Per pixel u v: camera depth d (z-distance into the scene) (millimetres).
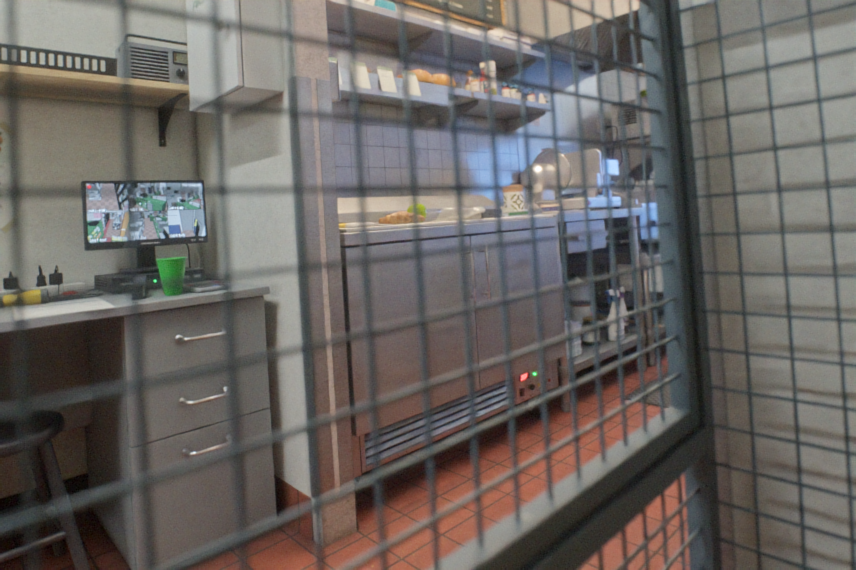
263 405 1624
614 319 577
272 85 1599
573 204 2798
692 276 697
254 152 1776
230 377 301
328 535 1530
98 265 1880
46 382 1607
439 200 2442
